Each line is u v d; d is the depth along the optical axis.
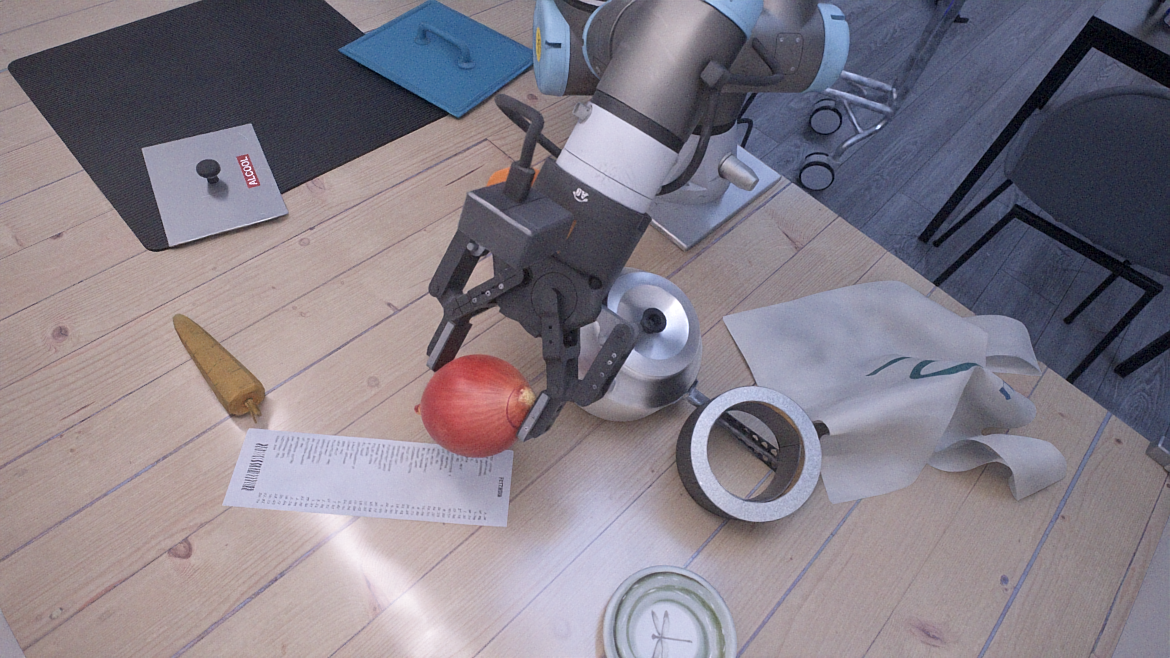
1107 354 1.865
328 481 0.518
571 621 0.484
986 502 0.585
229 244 0.633
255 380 0.531
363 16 0.868
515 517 0.522
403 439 0.546
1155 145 1.138
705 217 0.727
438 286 0.445
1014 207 1.465
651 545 0.524
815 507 0.561
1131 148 1.172
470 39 0.855
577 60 0.582
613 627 0.470
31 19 0.780
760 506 0.495
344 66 0.800
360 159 0.720
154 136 0.694
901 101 1.887
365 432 0.545
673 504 0.546
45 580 0.452
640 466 0.561
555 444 0.562
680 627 0.484
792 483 0.509
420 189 0.707
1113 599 0.549
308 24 0.837
